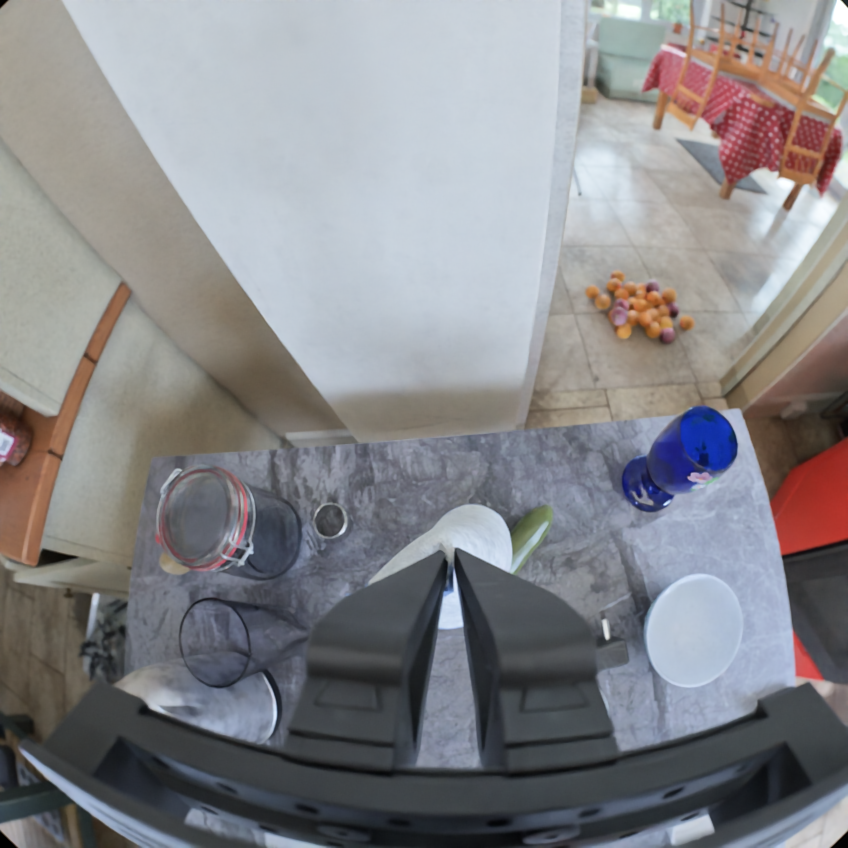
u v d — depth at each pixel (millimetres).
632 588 364
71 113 261
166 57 147
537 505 427
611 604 361
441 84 196
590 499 419
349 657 60
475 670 88
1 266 299
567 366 1346
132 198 411
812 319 690
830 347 712
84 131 291
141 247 499
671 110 1727
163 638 404
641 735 285
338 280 373
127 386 599
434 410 649
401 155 249
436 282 380
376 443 494
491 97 204
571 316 1446
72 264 432
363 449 493
